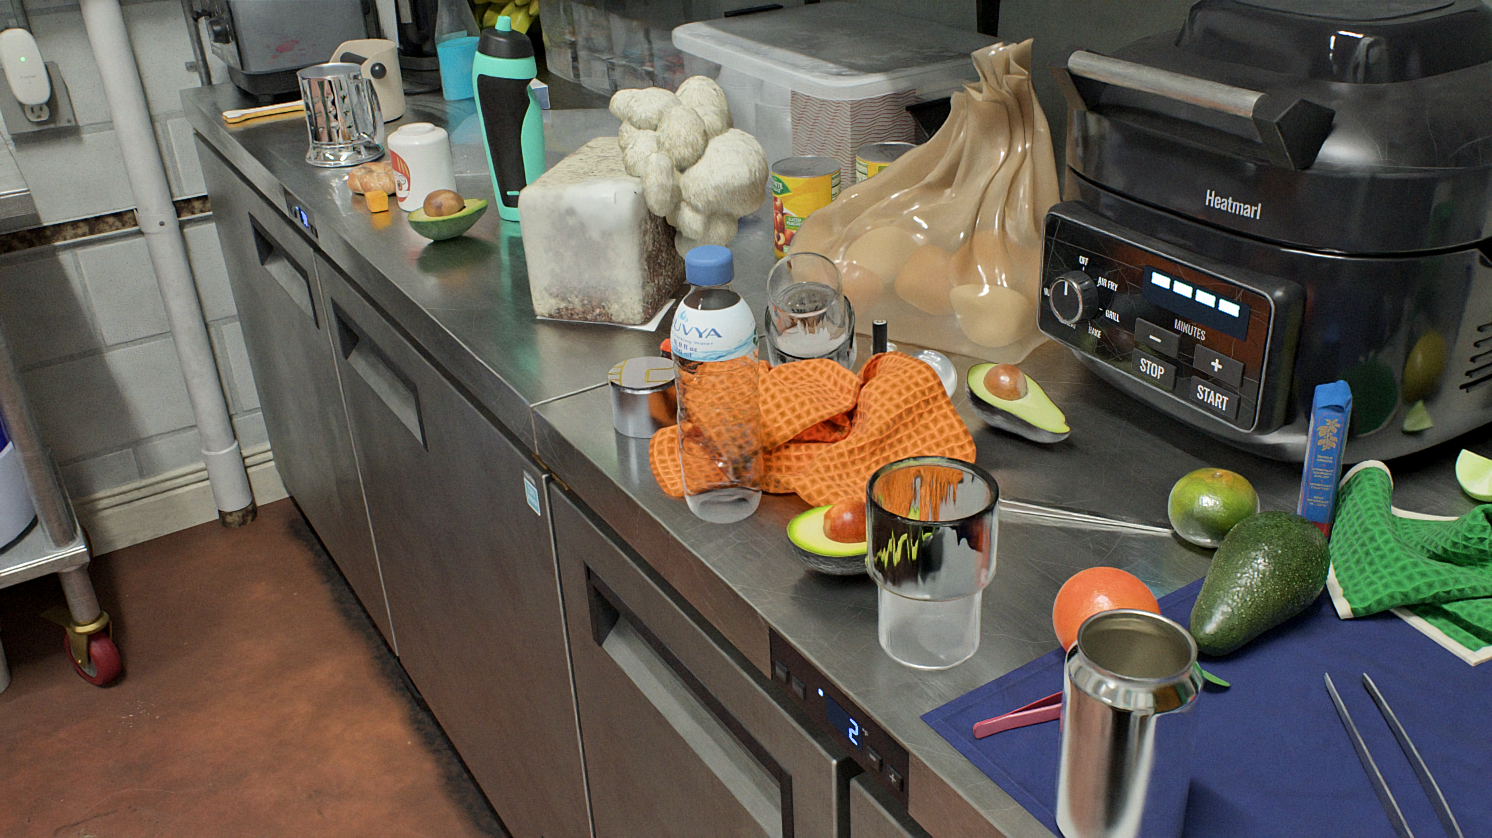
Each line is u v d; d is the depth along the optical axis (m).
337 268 1.722
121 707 2.181
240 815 1.947
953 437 1.032
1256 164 0.903
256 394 2.664
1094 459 1.044
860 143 1.525
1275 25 0.948
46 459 2.030
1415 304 0.901
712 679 1.000
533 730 1.508
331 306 1.786
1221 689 0.794
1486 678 0.793
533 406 1.176
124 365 2.506
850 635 0.857
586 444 1.105
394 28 2.540
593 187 1.253
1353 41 0.906
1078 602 0.787
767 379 1.054
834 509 0.903
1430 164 0.859
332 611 2.393
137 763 2.059
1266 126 0.855
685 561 0.969
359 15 2.247
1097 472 1.026
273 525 2.668
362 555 2.127
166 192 2.371
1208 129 0.934
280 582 2.485
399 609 1.989
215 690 2.208
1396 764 0.732
